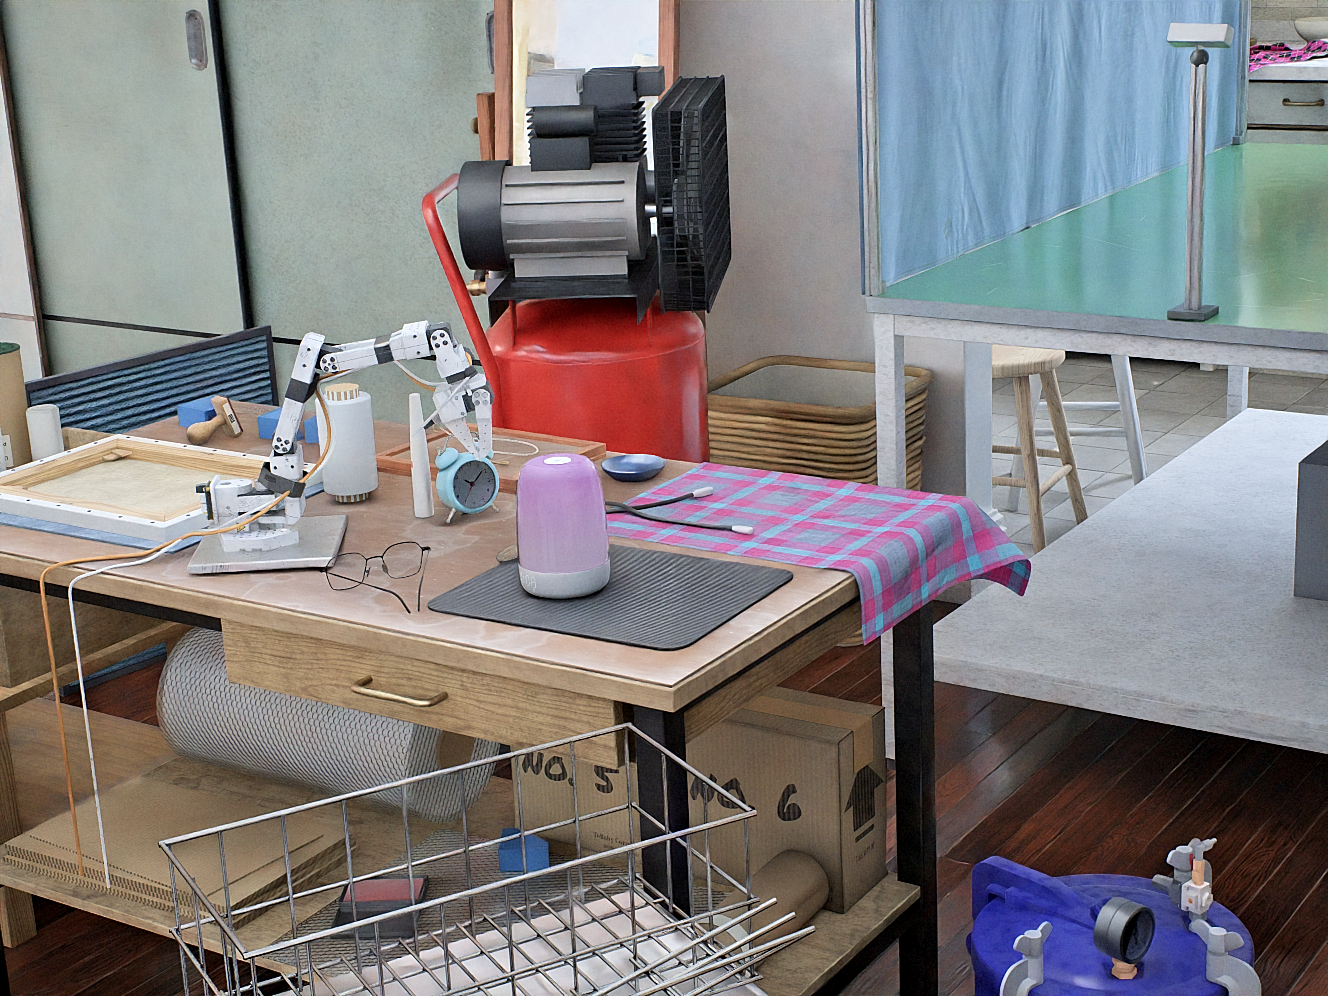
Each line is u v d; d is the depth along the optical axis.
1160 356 3.350
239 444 3.206
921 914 2.899
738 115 4.622
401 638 2.418
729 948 1.678
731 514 2.761
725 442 4.389
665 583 2.514
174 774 3.357
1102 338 3.395
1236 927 2.457
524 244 3.684
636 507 2.795
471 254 3.696
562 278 3.712
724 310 4.776
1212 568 4.070
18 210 5.825
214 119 5.386
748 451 4.354
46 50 5.645
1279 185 4.401
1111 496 5.287
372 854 3.058
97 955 3.336
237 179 5.443
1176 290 3.513
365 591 2.551
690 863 1.709
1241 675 3.569
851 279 4.579
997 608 3.921
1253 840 3.513
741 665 2.334
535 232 3.668
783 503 2.794
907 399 4.372
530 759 3.056
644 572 2.555
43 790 3.525
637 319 3.616
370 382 5.381
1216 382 6.267
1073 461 4.991
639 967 1.690
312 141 5.271
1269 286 3.507
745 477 2.912
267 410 3.391
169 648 3.624
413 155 5.110
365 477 2.883
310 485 2.966
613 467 2.967
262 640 2.585
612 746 2.327
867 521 2.708
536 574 2.467
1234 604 3.883
